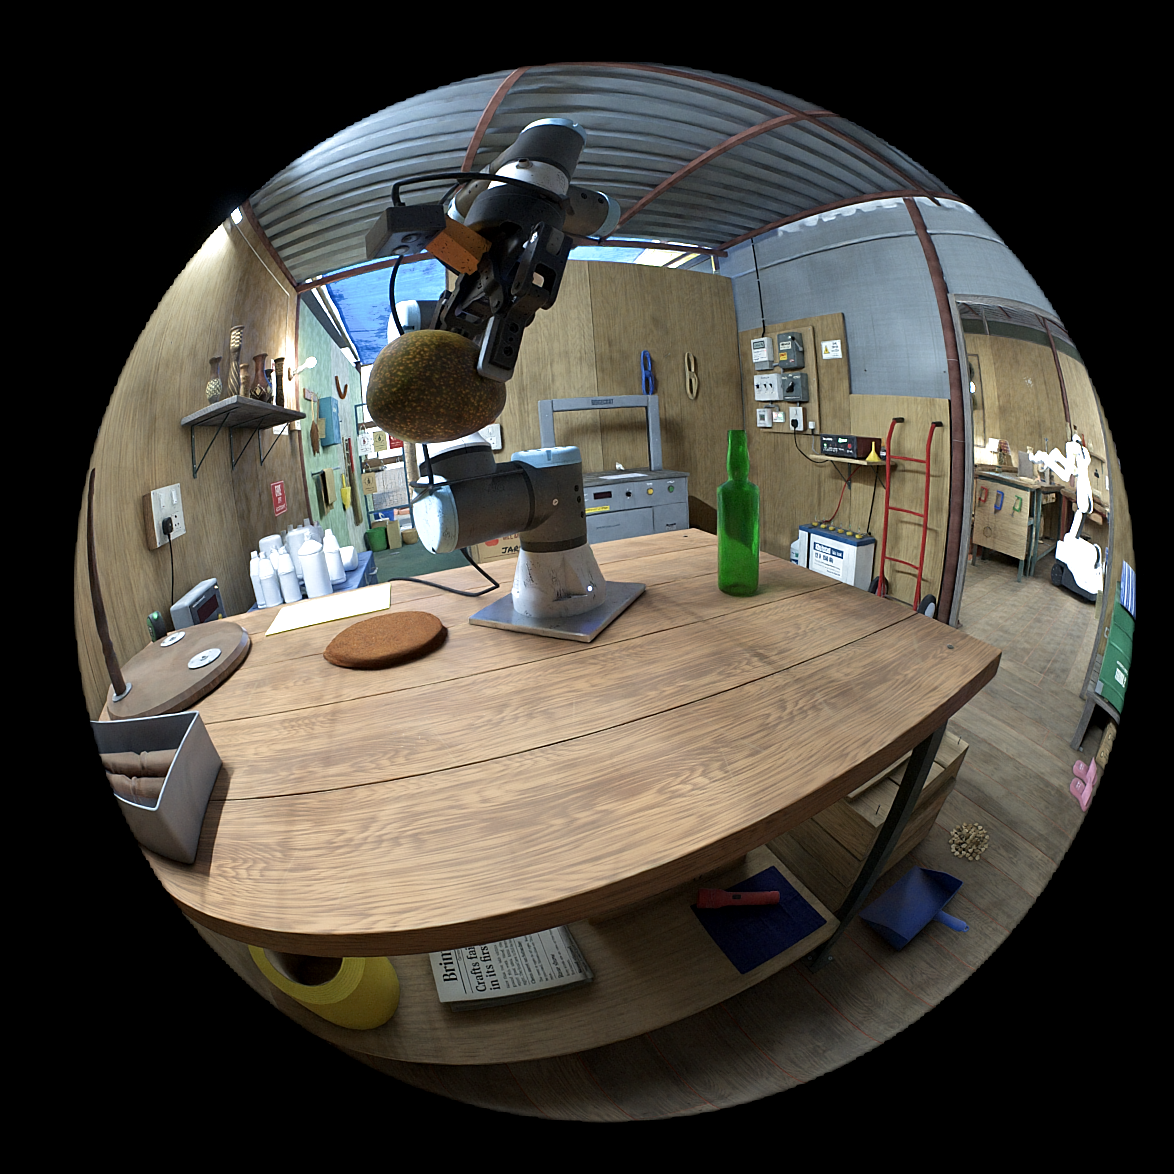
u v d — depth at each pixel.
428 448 0.488
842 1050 0.374
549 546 0.585
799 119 0.787
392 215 0.185
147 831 0.150
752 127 1.033
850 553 2.498
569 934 0.713
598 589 0.618
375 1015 0.435
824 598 0.615
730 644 0.514
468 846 0.265
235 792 0.282
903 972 0.552
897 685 0.391
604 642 0.545
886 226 1.623
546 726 0.395
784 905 0.731
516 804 0.305
